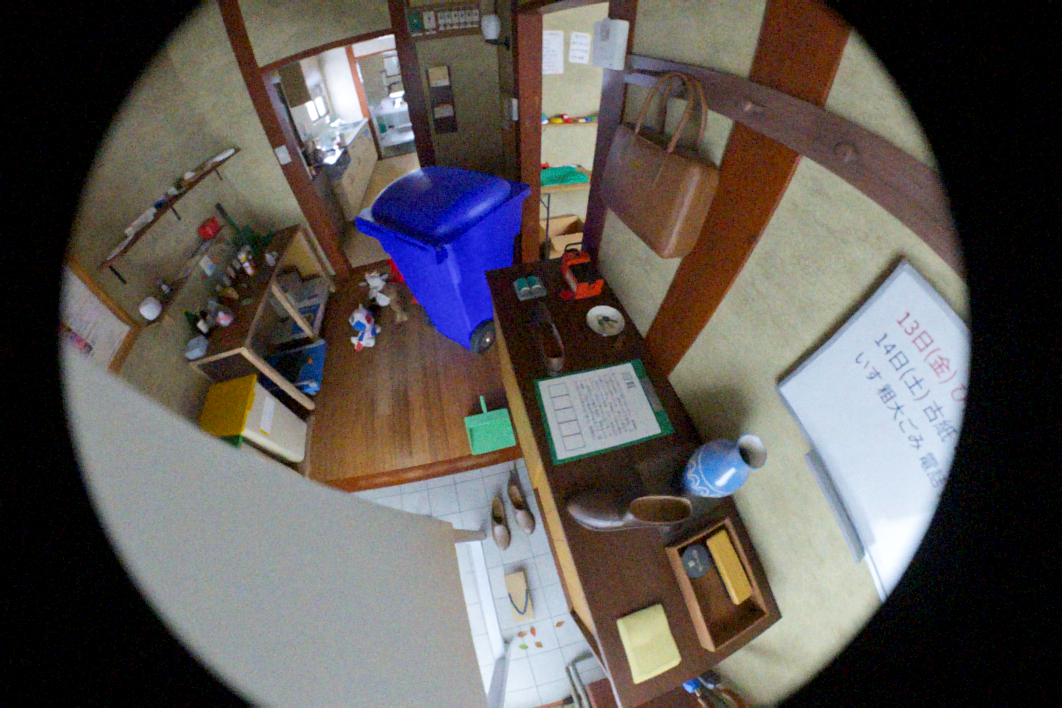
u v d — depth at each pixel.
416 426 1.615
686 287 0.609
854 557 0.219
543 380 0.770
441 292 1.465
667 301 0.691
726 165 0.410
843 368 0.282
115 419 0.063
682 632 0.386
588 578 0.481
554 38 1.451
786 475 0.400
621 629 0.406
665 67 0.436
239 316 1.262
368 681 0.147
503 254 1.552
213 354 1.104
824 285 0.303
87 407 0.051
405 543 0.346
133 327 0.760
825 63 0.183
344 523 0.227
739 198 0.408
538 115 1.447
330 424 1.614
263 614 0.101
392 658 0.196
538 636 0.955
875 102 0.153
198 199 1.213
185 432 0.100
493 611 0.885
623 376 0.767
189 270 1.067
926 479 0.153
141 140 0.727
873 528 0.215
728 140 0.392
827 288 0.299
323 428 1.596
